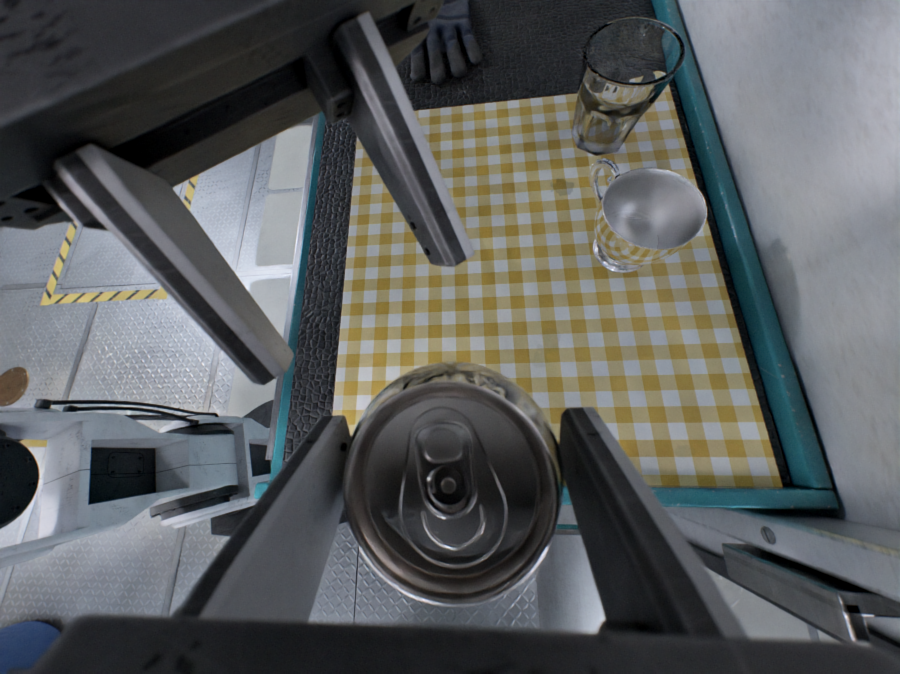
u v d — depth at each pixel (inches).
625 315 12.47
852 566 7.72
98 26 2.12
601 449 3.05
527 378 12.19
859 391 9.16
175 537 49.26
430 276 13.86
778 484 10.39
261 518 2.64
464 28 17.30
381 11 3.10
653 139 14.62
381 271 14.19
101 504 17.25
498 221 14.27
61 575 49.47
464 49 17.61
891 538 7.72
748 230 12.30
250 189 67.44
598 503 2.72
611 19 17.06
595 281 13.00
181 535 49.17
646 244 12.60
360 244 14.70
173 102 2.73
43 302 64.84
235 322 3.24
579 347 12.32
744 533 10.81
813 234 10.24
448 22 17.54
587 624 40.76
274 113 3.78
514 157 15.16
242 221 65.25
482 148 15.51
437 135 16.04
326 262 14.66
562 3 17.80
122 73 2.21
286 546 2.73
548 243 13.70
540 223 14.02
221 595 2.10
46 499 17.70
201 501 24.51
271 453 13.96
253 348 3.37
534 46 17.11
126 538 50.00
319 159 16.68
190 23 2.24
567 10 17.61
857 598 7.63
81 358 60.19
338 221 15.24
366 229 14.90
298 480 3.02
